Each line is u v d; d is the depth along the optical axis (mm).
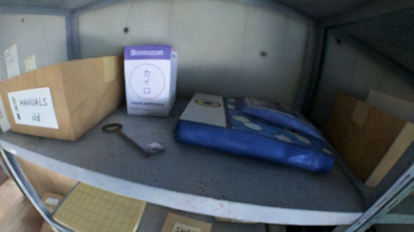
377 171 120
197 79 458
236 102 284
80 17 403
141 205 570
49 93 204
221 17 326
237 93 445
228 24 333
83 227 469
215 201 163
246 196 163
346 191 146
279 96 401
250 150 204
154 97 329
